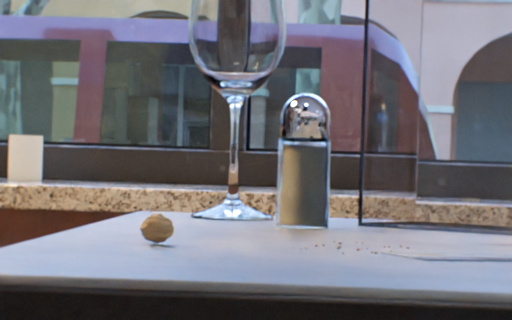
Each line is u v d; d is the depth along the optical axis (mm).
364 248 845
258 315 584
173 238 882
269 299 584
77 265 648
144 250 763
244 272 638
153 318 586
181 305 586
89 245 790
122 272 617
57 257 693
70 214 1863
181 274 616
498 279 649
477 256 791
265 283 589
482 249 877
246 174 2017
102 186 1734
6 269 615
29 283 591
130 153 2029
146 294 587
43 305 589
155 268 645
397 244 898
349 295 585
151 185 1881
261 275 625
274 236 942
